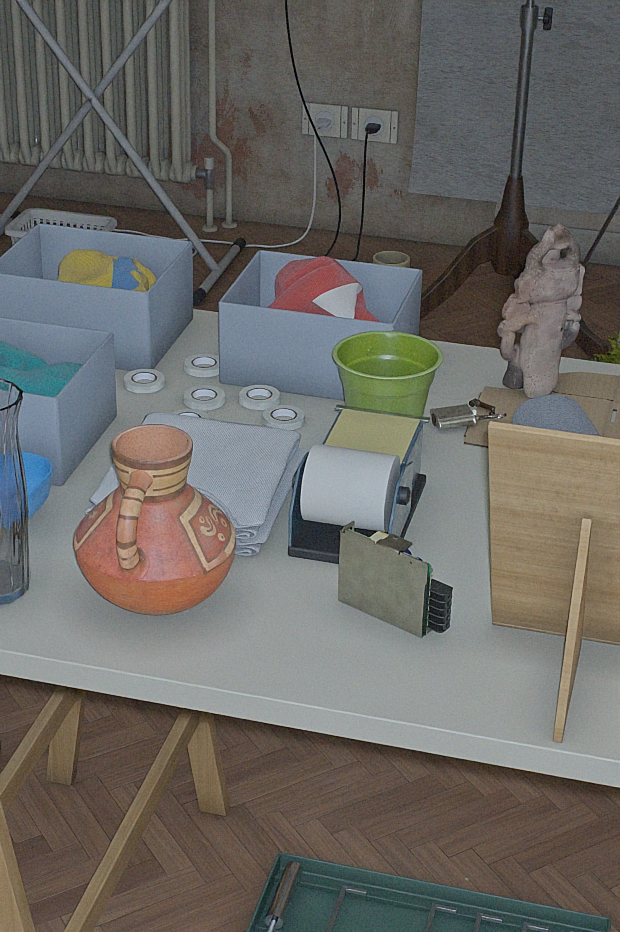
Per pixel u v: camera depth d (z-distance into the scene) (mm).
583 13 3915
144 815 2121
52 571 1589
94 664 1462
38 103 4362
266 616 1531
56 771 2437
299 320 1874
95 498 1636
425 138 4150
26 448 1714
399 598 1503
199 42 4221
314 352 1889
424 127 4141
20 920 1759
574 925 2213
